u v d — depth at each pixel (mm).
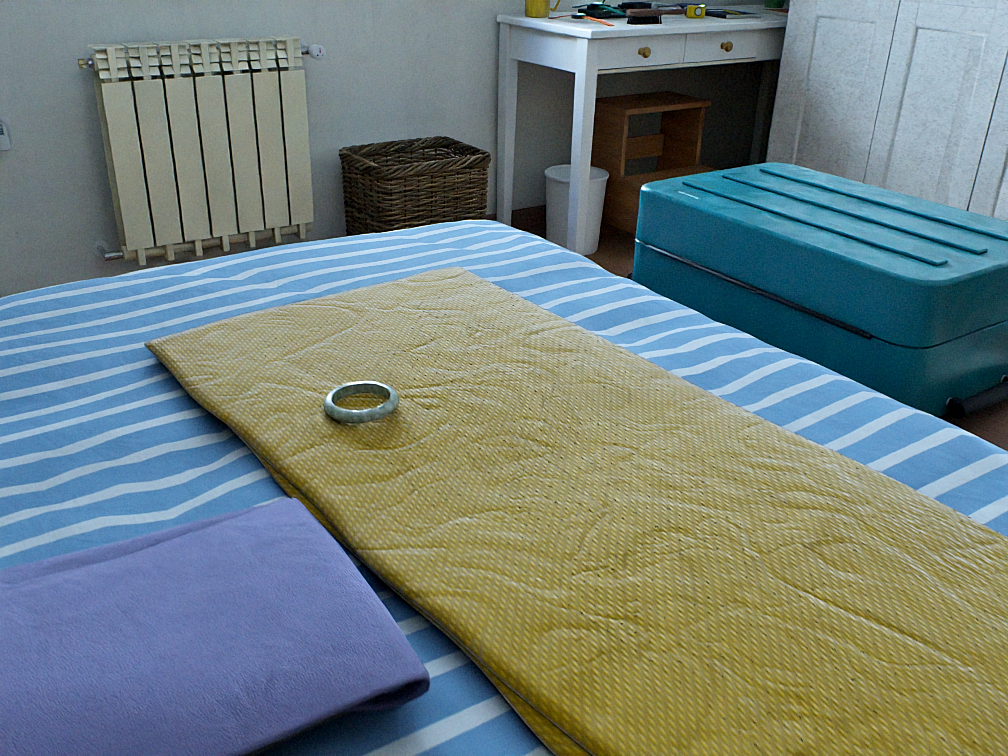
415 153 3035
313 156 2902
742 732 574
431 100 3058
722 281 1368
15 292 2564
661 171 3319
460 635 644
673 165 3512
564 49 2845
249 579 642
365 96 2923
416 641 663
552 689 600
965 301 1154
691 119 3384
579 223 2984
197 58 2488
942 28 2630
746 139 3977
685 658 631
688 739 567
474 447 885
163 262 2763
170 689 549
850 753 563
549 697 594
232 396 955
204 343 1065
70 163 2517
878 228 1300
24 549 747
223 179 2639
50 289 1240
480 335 1096
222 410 932
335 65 2829
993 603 690
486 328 1113
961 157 2670
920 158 2775
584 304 1244
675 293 1456
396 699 591
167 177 2549
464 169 2820
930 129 2728
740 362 1086
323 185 2958
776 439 904
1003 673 626
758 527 768
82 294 1232
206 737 529
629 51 2841
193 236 2653
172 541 697
